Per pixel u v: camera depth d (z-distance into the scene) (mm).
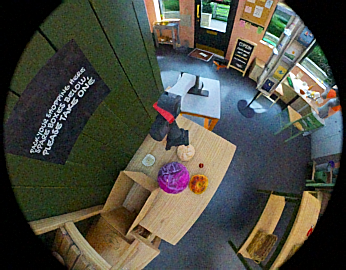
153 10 1615
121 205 503
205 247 851
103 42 164
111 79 262
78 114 210
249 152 1294
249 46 1274
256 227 643
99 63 195
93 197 398
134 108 440
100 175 407
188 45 2397
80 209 314
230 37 1557
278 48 500
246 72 1918
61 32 69
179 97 345
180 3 1251
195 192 494
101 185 442
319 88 732
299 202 359
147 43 285
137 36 233
